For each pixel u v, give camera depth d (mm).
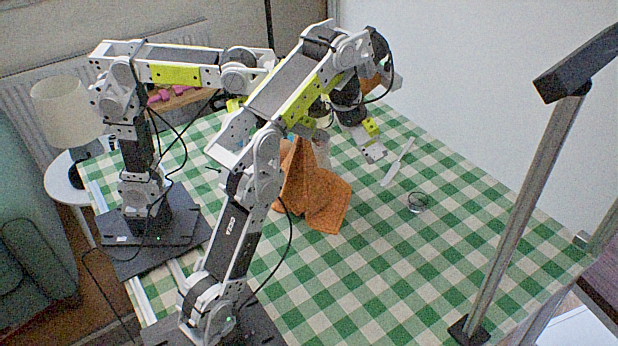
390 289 948
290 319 902
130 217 986
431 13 1147
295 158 1056
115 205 1154
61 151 2244
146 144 897
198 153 1303
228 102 783
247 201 655
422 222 1084
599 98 870
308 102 651
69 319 1824
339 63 657
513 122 1066
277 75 661
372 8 1335
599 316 1207
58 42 2052
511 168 1128
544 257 998
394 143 1314
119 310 1848
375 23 1351
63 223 2217
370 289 949
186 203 1117
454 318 894
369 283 960
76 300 1824
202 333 766
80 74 2091
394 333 874
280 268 995
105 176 1239
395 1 1241
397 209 1118
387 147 1301
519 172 1112
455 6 1074
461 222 1081
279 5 2622
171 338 840
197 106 2566
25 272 1648
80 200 1633
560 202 1044
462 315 899
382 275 974
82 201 1629
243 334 842
